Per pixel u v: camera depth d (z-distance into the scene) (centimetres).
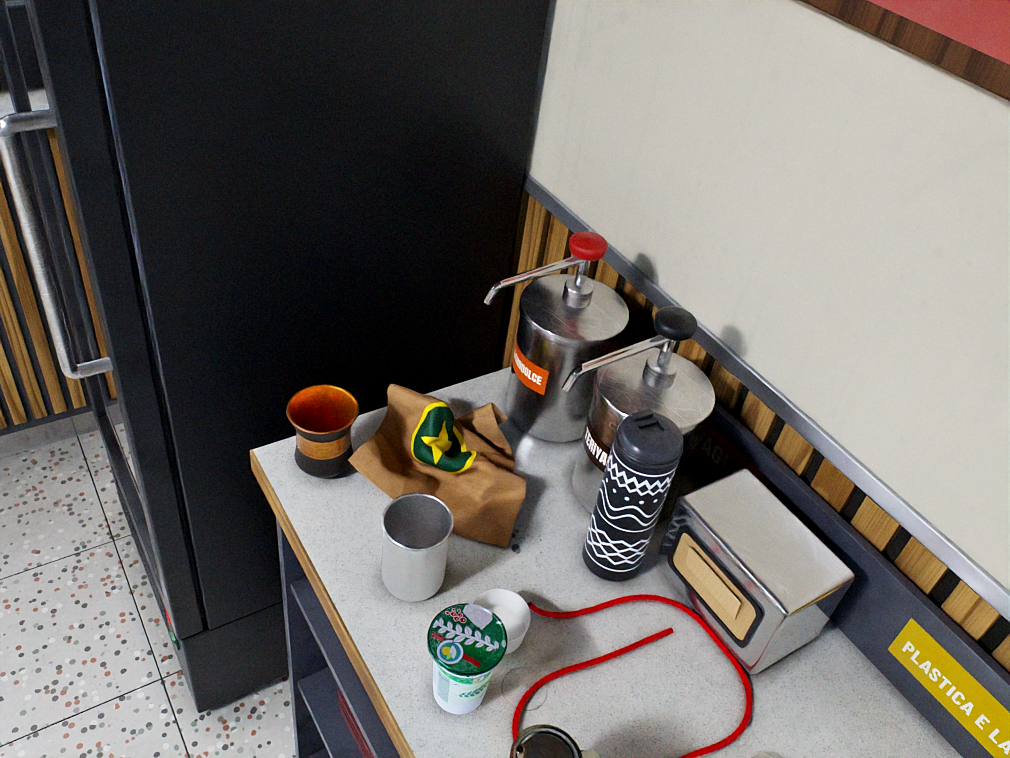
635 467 87.3
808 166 87.9
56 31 85.5
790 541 91.5
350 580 95.9
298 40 99.2
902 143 78.4
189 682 169.8
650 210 110.4
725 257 101.3
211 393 124.6
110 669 182.8
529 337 107.2
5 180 177.3
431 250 130.1
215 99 98.3
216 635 161.2
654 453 86.1
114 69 90.6
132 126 95.2
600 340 104.1
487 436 112.2
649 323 115.8
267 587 160.4
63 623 189.4
